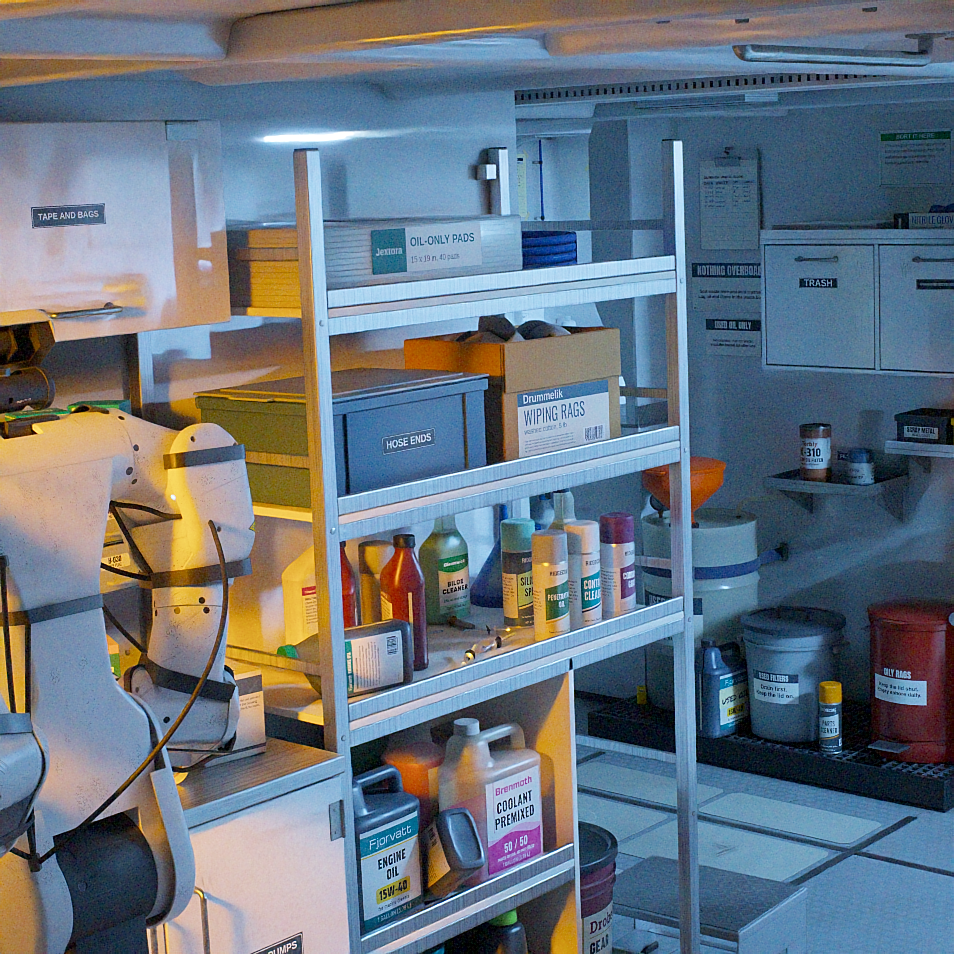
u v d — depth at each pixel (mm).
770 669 5623
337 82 3545
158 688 2176
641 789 5553
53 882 1976
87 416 2105
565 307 8915
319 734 3635
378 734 3089
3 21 1797
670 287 3595
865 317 5582
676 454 3648
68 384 3125
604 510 6338
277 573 3524
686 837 3780
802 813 5291
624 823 5272
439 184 3772
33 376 2058
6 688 2022
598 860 3711
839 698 5504
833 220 5867
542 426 3453
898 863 4884
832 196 5858
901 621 5350
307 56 2105
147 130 2850
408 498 3102
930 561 5815
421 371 3342
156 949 2683
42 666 2007
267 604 3511
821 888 4745
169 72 2991
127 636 2251
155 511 2162
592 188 6180
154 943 2680
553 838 3531
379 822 3150
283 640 3548
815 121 5858
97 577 2068
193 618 2166
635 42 2309
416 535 3797
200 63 2053
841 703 5518
